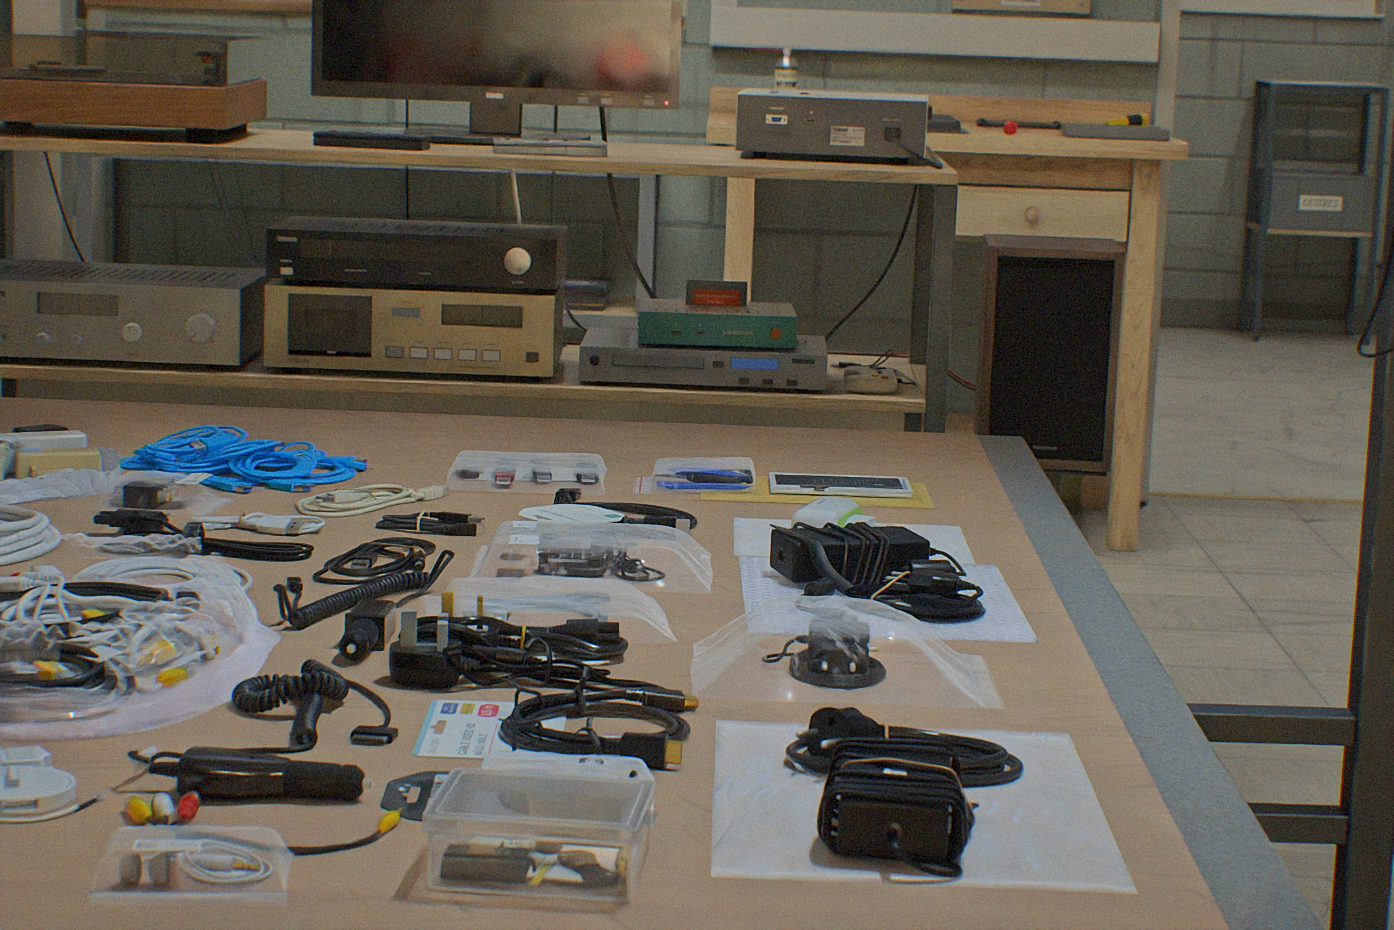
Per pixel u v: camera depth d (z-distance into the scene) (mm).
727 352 3994
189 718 1715
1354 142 10034
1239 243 10104
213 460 2509
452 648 1791
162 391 4453
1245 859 1531
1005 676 1892
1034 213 5905
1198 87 10009
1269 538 6266
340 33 4181
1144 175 5919
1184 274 10127
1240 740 2012
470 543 2267
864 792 1474
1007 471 2732
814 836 1523
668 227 6529
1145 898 1439
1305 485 6965
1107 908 1421
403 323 3992
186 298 3991
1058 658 1949
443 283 3983
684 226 6528
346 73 4191
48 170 4463
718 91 6448
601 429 2856
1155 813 1589
